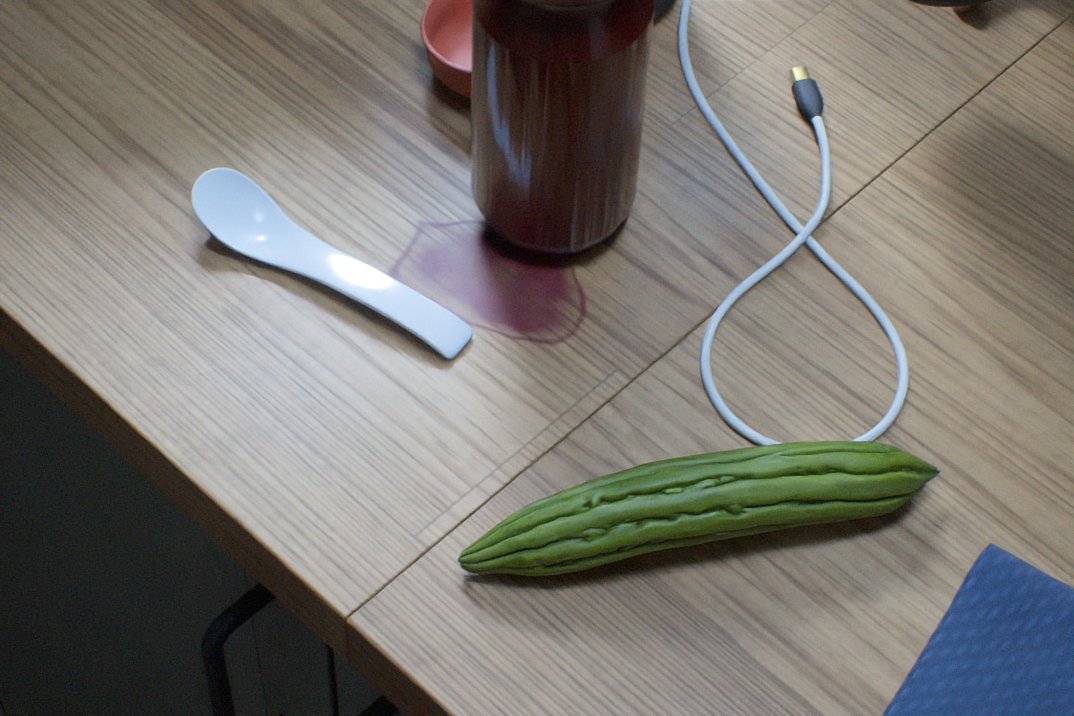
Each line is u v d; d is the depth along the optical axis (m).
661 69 1.038
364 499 0.891
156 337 0.936
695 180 0.998
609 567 0.875
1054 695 0.840
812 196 0.994
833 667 0.851
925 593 0.872
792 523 0.869
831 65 1.043
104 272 0.957
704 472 0.857
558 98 0.872
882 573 0.877
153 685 1.236
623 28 0.859
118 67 1.030
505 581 0.870
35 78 1.024
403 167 0.997
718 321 0.945
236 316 0.944
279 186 0.989
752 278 0.959
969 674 0.842
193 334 0.938
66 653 1.349
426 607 0.862
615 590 0.869
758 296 0.959
